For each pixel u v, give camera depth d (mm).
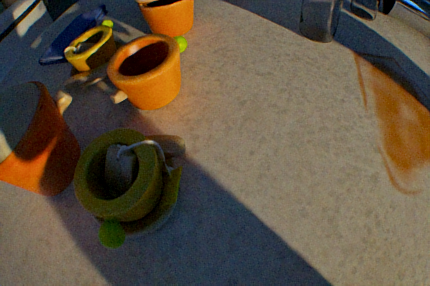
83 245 137
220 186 150
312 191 143
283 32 218
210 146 164
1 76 486
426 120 158
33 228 144
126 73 170
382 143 153
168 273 128
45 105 113
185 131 171
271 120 169
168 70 151
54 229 143
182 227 140
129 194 113
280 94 180
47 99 117
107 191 136
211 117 174
